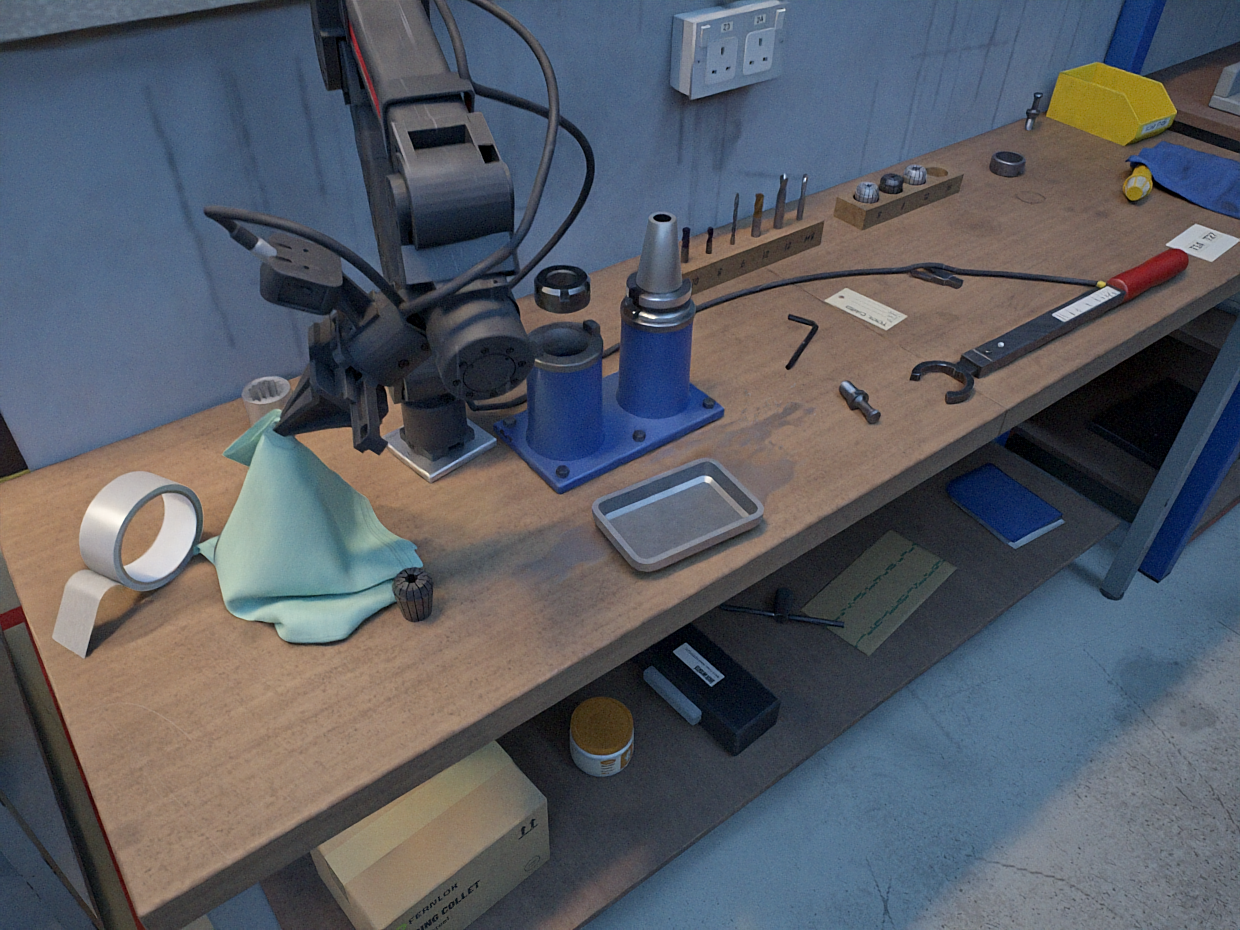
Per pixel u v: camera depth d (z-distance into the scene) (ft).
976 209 4.551
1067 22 5.248
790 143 4.395
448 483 3.004
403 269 1.988
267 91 2.858
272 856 2.138
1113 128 5.188
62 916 4.037
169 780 2.208
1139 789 5.515
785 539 2.848
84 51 2.520
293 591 2.530
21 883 4.532
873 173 4.843
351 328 2.174
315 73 2.916
